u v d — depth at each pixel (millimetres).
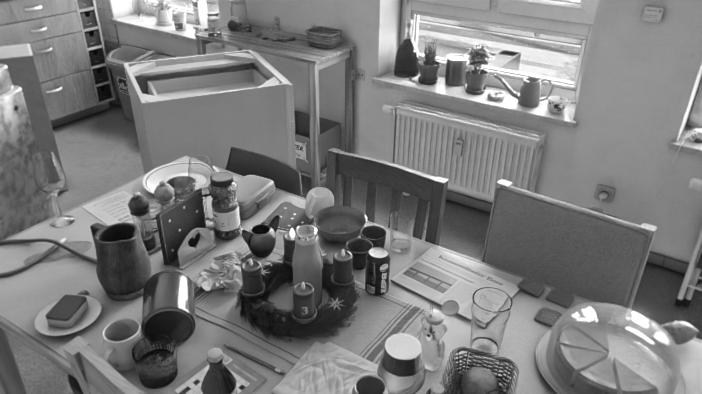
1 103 2376
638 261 1559
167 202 1730
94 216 1898
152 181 2073
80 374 1131
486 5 3121
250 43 3409
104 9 4554
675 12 2488
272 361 1365
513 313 1516
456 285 1599
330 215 1849
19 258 1701
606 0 2610
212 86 2980
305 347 1402
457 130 3131
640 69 2647
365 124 3619
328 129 3717
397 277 1626
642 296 2752
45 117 3313
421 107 3266
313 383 1303
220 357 1066
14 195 2493
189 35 4158
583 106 2848
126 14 4617
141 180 2108
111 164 3849
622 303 1612
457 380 1316
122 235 1559
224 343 1414
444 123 3160
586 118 2864
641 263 1557
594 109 2826
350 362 1359
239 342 1417
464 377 1275
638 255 1553
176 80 2892
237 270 1572
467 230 3215
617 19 2616
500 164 3081
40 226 1845
